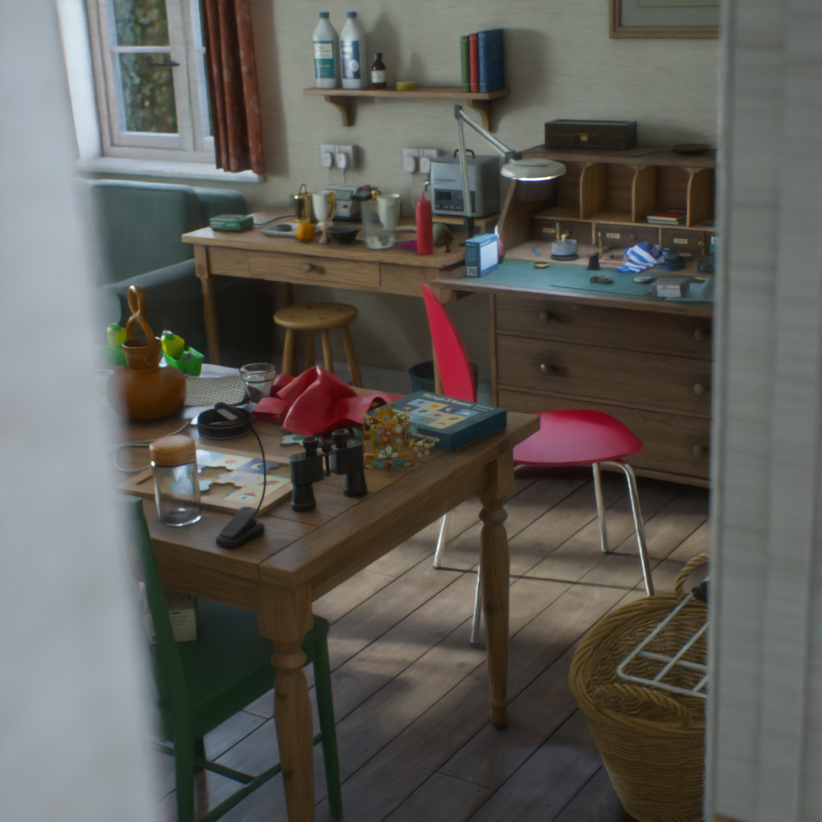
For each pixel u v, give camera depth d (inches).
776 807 48.63
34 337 13.43
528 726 132.49
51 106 13.12
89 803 14.88
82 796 14.75
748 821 49.98
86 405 14.02
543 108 193.65
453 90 196.43
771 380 44.72
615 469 181.35
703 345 170.32
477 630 147.21
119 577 14.75
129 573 14.87
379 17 203.29
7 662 13.30
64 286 13.56
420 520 115.44
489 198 193.88
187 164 236.93
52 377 13.72
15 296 13.09
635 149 183.42
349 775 126.18
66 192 13.42
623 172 188.72
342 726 133.97
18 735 13.54
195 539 102.40
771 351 44.44
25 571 13.55
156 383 125.84
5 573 13.27
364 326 220.83
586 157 180.44
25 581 13.56
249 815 121.15
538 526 175.98
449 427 117.57
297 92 214.74
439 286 171.24
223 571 100.11
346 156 211.06
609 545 169.71
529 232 189.78
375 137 209.59
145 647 102.03
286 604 99.88
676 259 176.25
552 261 178.25
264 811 121.60
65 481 14.05
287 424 122.67
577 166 192.06
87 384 13.99
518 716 134.23
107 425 14.30
